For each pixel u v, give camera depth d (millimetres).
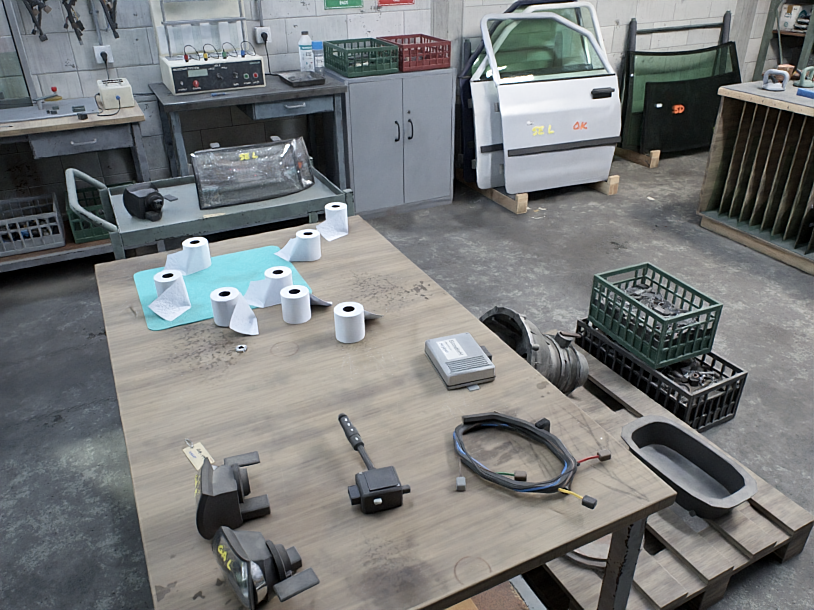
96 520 2135
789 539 1900
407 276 1869
